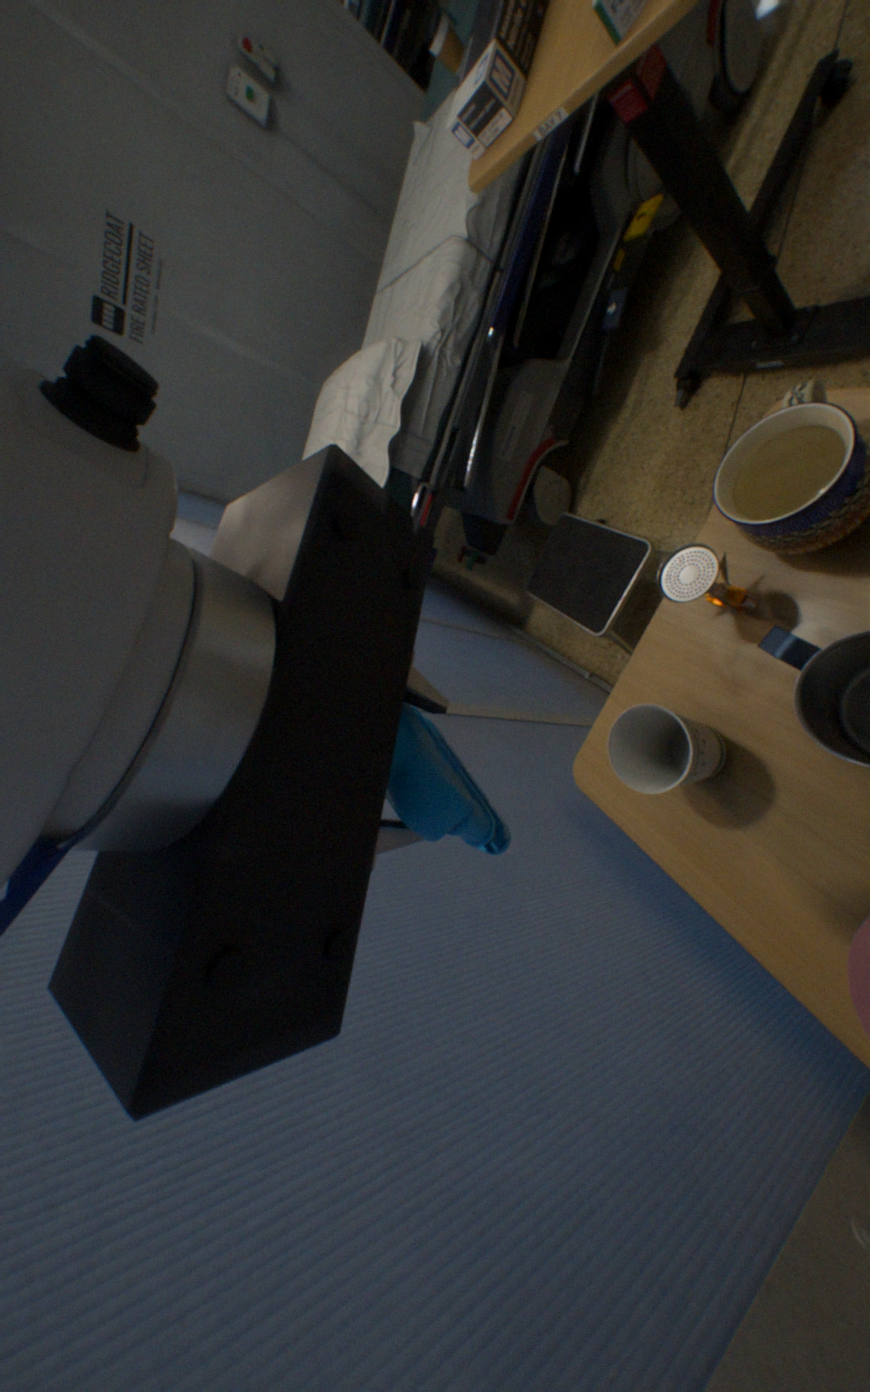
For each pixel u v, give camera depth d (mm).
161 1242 153
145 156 1460
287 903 84
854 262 978
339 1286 158
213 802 76
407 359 1115
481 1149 208
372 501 110
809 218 1065
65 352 1573
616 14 490
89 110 1368
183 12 1369
